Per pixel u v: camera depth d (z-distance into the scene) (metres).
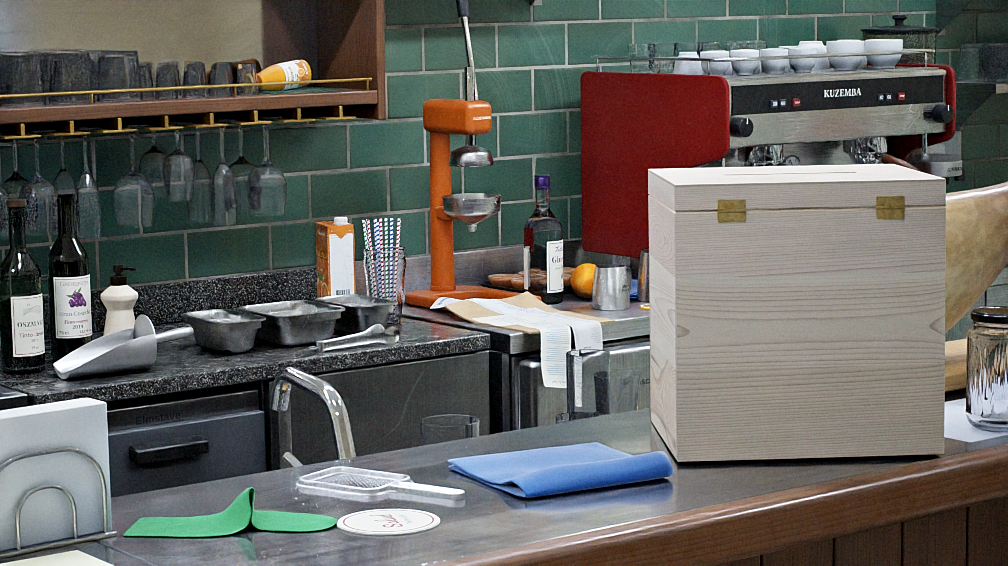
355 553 2.014
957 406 2.659
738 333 2.345
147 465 3.820
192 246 4.486
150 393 3.808
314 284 4.648
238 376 3.912
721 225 2.330
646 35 5.164
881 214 2.336
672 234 2.354
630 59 4.872
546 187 4.603
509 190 4.964
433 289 4.679
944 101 5.043
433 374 4.175
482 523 2.119
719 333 2.344
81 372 3.799
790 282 2.341
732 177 2.411
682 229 2.329
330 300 4.322
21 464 2.028
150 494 2.263
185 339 4.235
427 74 4.797
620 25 5.113
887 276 2.345
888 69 4.974
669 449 2.443
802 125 4.774
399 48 4.746
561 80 5.023
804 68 4.854
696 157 4.702
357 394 4.075
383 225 4.766
